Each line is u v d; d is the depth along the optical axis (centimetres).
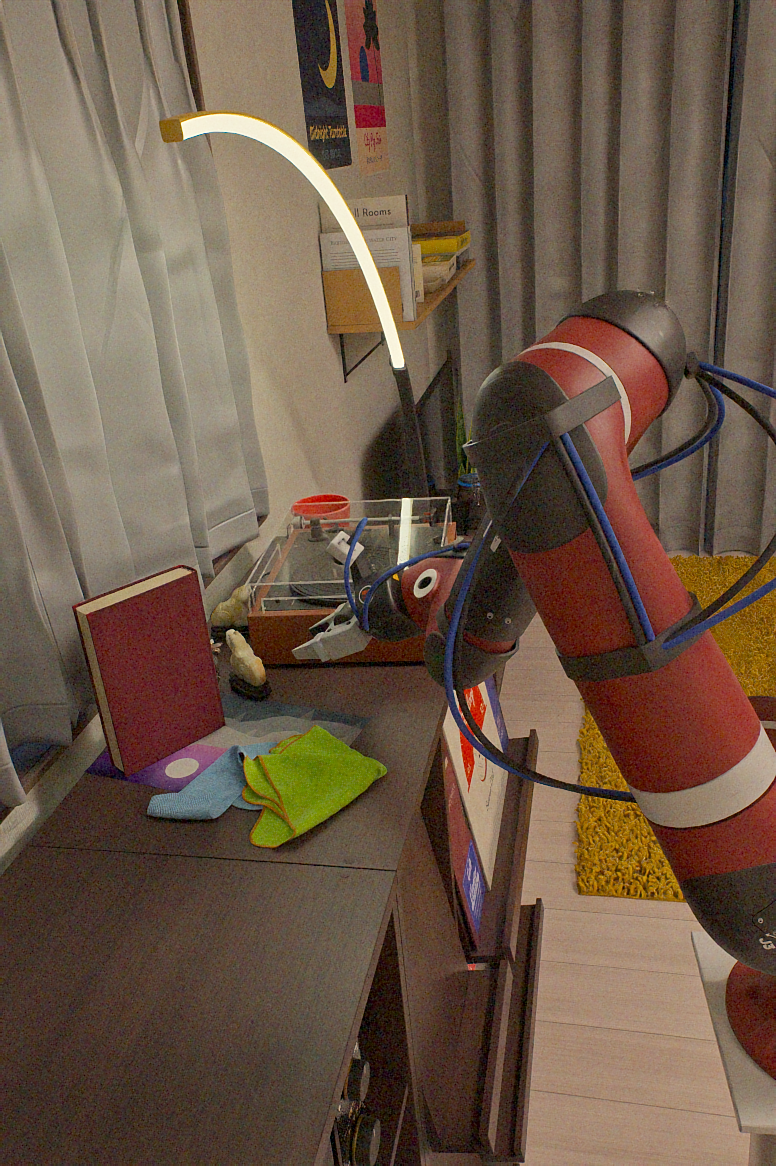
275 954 90.0
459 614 66.2
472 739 71.6
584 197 329.2
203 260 159.6
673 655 64.2
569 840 233.0
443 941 131.9
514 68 323.3
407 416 210.5
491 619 94.0
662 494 364.9
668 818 69.3
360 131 273.2
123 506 144.6
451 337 374.0
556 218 338.3
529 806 172.9
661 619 64.4
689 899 74.1
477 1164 156.6
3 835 114.0
